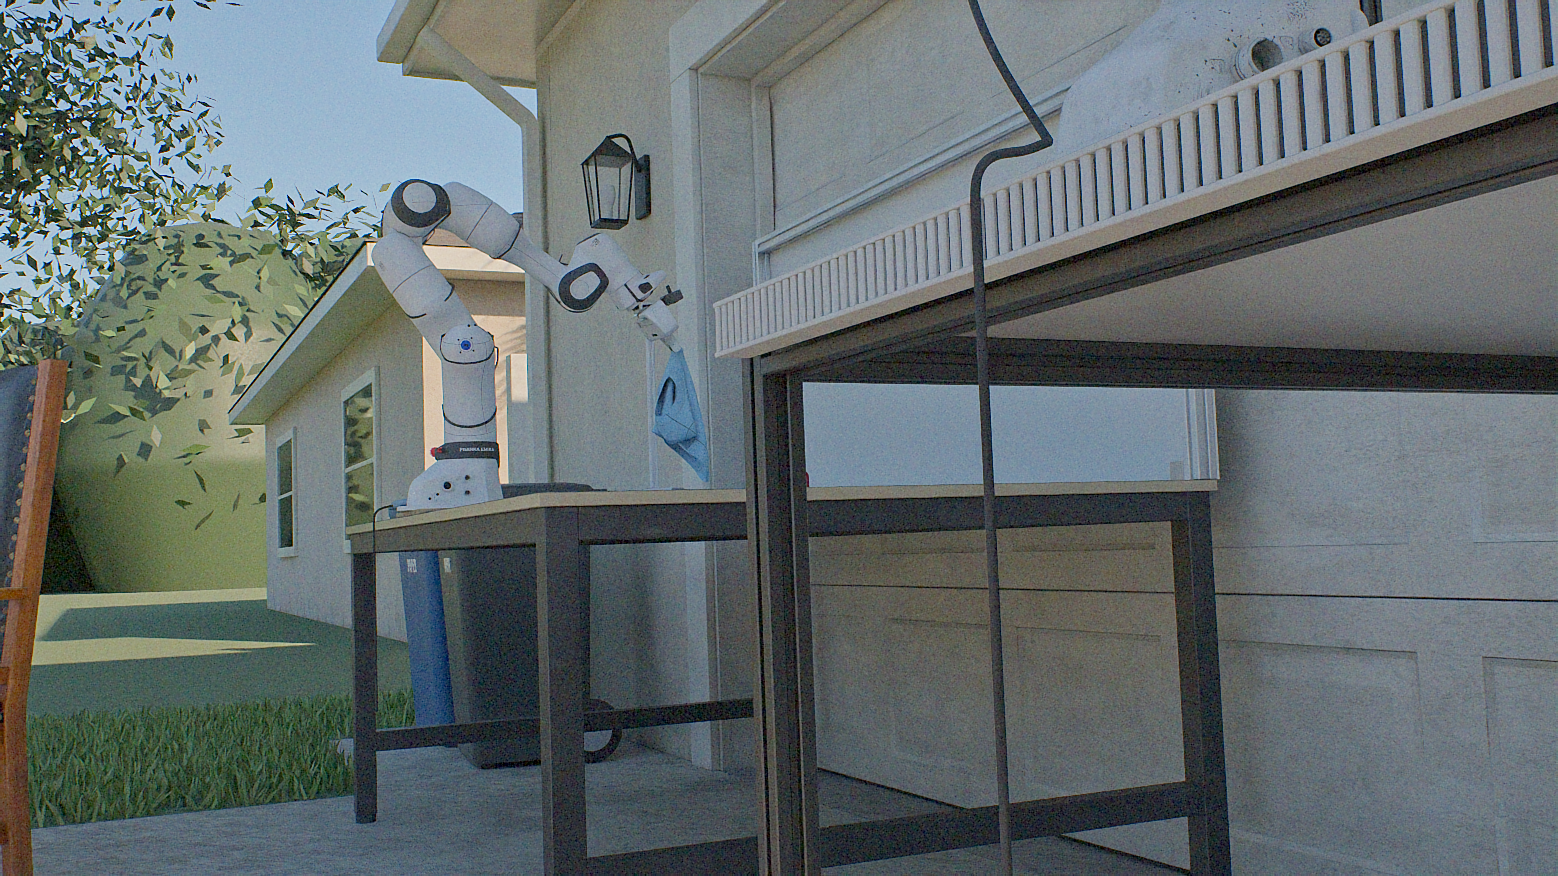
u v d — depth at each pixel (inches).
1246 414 103.66
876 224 145.00
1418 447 90.05
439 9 222.66
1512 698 84.30
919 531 132.65
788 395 46.90
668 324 125.67
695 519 84.25
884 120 151.82
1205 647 98.99
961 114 138.14
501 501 87.83
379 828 141.01
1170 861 111.24
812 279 39.87
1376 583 93.03
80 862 129.98
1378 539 93.16
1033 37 127.49
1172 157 26.61
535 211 233.92
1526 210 32.87
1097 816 94.16
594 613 213.15
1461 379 60.62
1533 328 53.63
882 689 152.25
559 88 229.15
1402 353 59.24
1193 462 100.03
